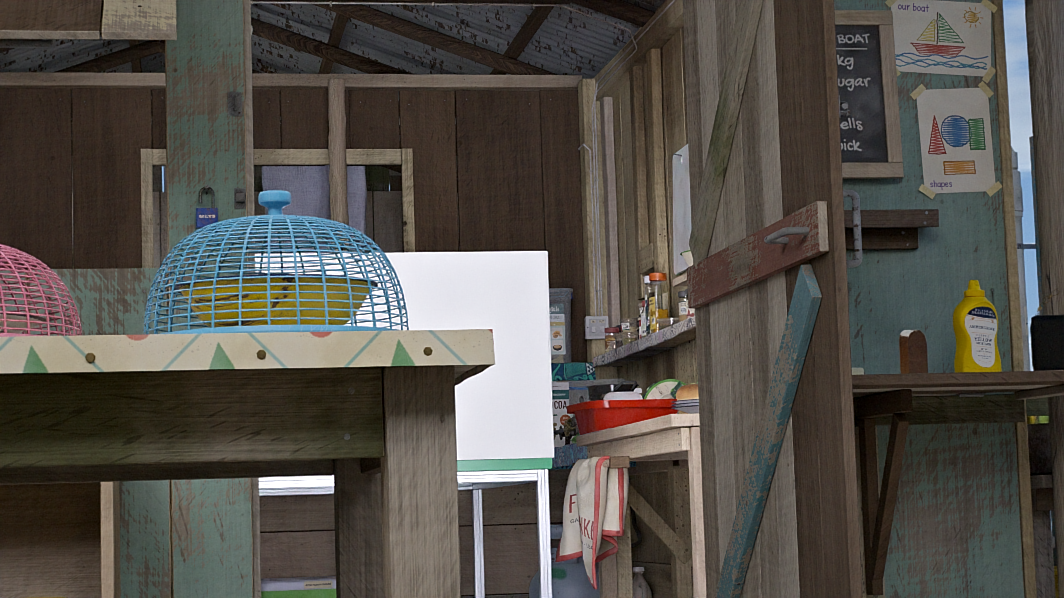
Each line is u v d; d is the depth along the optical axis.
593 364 8.041
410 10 8.640
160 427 1.951
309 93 8.392
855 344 4.242
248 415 1.966
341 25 8.998
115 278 4.003
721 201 3.969
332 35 9.183
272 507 7.874
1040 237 4.233
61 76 8.183
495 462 5.625
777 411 3.546
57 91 8.221
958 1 4.363
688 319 6.551
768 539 3.683
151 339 1.899
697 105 4.142
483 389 5.635
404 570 1.959
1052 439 4.191
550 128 8.546
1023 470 4.274
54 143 8.197
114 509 3.638
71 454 1.935
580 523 5.903
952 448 4.252
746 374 3.809
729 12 3.892
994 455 4.266
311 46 9.341
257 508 4.023
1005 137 4.347
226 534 3.986
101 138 8.231
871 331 4.251
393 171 11.407
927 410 4.229
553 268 8.484
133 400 1.949
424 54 9.272
